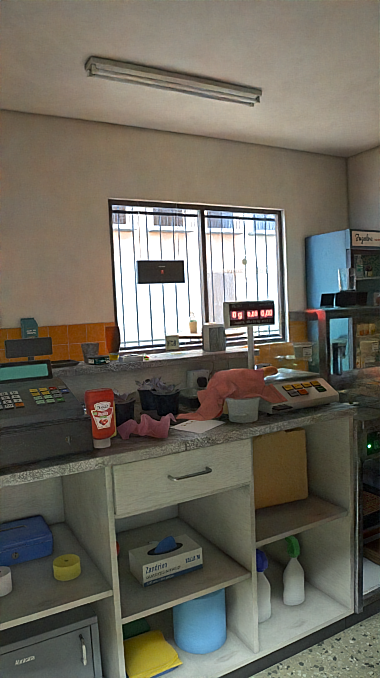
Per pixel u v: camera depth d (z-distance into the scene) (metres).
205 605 1.635
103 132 3.884
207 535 1.867
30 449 1.253
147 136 4.067
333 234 4.555
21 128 3.581
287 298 4.856
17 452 1.238
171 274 4.208
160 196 4.149
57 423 1.288
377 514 2.008
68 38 2.613
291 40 2.740
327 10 2.448
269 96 3.517
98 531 1.458
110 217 3.988
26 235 3.636
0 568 1.405
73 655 1.353
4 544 1.513
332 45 2.808
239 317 1.960
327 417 1.707
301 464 1.875
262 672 1.701
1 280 3.565
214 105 3.645
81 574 1.465
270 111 3.805
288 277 4.851
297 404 1.720
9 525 1.637
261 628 1.768
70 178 3.775
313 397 1.761
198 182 4.319
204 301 4.448
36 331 3.574
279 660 1.744
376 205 4.882
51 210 3.716
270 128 4.191
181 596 1.499
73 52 2.766
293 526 1.723
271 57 2.934
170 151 4.175
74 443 1.309
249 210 4.644
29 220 3.641
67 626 1.341
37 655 1.303
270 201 4.707
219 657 1.627
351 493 1.816
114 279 4.028
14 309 3.618
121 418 1.636
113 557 1.373
